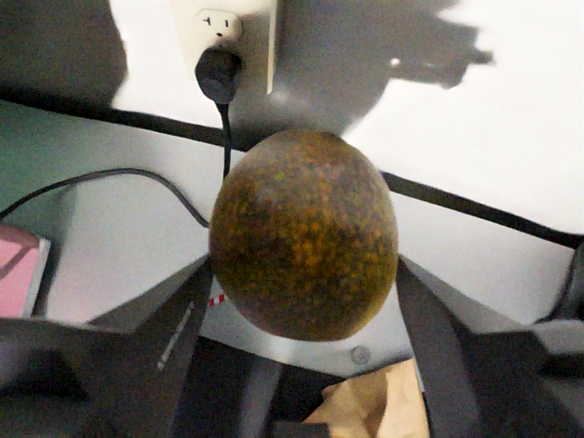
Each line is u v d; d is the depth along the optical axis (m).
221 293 0.353
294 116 0.362
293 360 0.340
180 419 0.304
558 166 0.288
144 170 0.377
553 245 0.408
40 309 0.321
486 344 0.062
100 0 0.225
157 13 0.237
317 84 0.297
